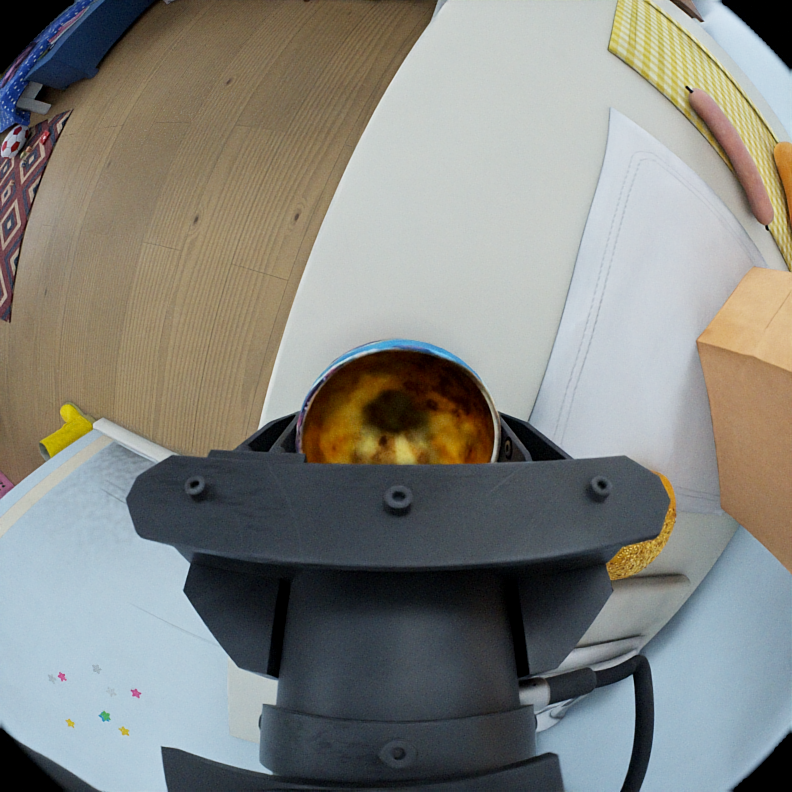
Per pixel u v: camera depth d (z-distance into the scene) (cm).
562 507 5.6
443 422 14.8
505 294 14.2
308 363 14.6
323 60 69.5
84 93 50.5
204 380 99.9
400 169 12.4
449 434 14.6
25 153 49.9
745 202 12.2
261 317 95.6
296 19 60.1
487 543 5.1
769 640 10.3
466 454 13.8
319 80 72.6
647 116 11.0
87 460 79.5
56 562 44.0
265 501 5.7
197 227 85.2
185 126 72.4
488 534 5.3
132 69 54.4
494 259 13.7
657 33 7.1
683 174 11.9
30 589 31.8
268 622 6.6
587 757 22.0
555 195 12.9
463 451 14.0
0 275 71.7
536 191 12.8
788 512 10.0
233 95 70.9
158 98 65.2
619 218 13.0
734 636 15.9
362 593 6.0
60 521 54.4
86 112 56.9
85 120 58.8
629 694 24.9
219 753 29.2
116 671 33.0
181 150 75.5
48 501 56.0
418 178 12.5
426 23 64.7
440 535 5.3
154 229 83.3
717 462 18.1
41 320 85.4
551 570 7.5
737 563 21.0
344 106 76.8
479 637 5.5
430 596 5.9
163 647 45.6
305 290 13.7
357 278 13.7
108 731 18.5
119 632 41.8
